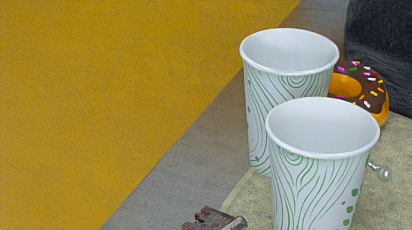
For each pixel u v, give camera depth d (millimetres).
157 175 795
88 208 1540
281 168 643
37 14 1373
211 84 1301
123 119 1406
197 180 789
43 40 1394
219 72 1285
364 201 758
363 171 644
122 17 1308
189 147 832
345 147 686
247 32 1232
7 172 1581
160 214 749
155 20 1287
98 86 1394
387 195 765
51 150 1508
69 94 1427
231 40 1249
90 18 1334
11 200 1614
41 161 1531
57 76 1419
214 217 726
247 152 825
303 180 635
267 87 728
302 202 648
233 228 709
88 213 1546
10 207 1625
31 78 1445
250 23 1223
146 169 1438
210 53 1275
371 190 771
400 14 957
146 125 1392
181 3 1254
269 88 728
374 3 980
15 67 1448
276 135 675
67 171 1516
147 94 1360
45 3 1356
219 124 865
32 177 1561
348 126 678
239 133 852
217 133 851
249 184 777
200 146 833
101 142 1450
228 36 1248
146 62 1331
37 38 1397
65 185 1536
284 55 785
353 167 630
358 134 673
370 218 739
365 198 761
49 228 1609
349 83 869
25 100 1475
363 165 638
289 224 668
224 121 869
